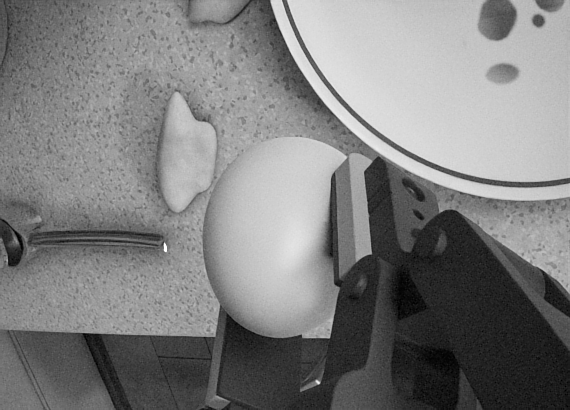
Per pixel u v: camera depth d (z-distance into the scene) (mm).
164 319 406
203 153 327
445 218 91
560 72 225
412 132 261
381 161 131
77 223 409
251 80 304
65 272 437
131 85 340
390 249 112
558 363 60
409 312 98
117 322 431
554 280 94
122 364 1963
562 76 225
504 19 226
